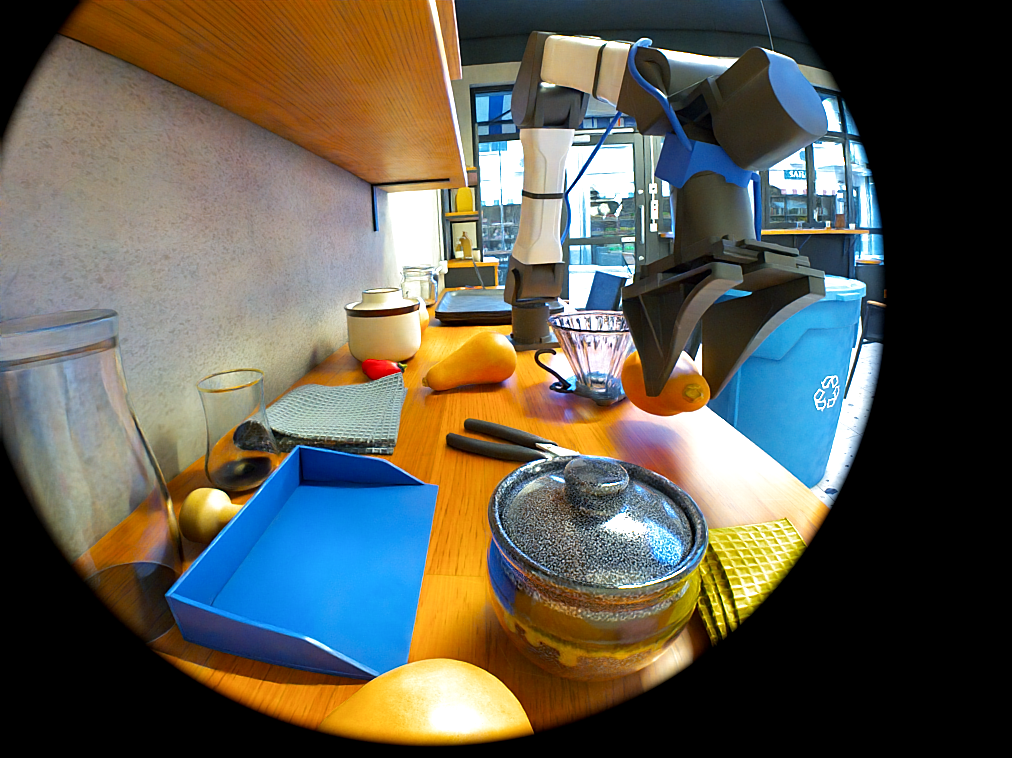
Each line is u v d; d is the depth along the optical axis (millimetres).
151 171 304
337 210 746
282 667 150
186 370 339
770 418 1388
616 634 114
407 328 591
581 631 117
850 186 3784
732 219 254
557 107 517
